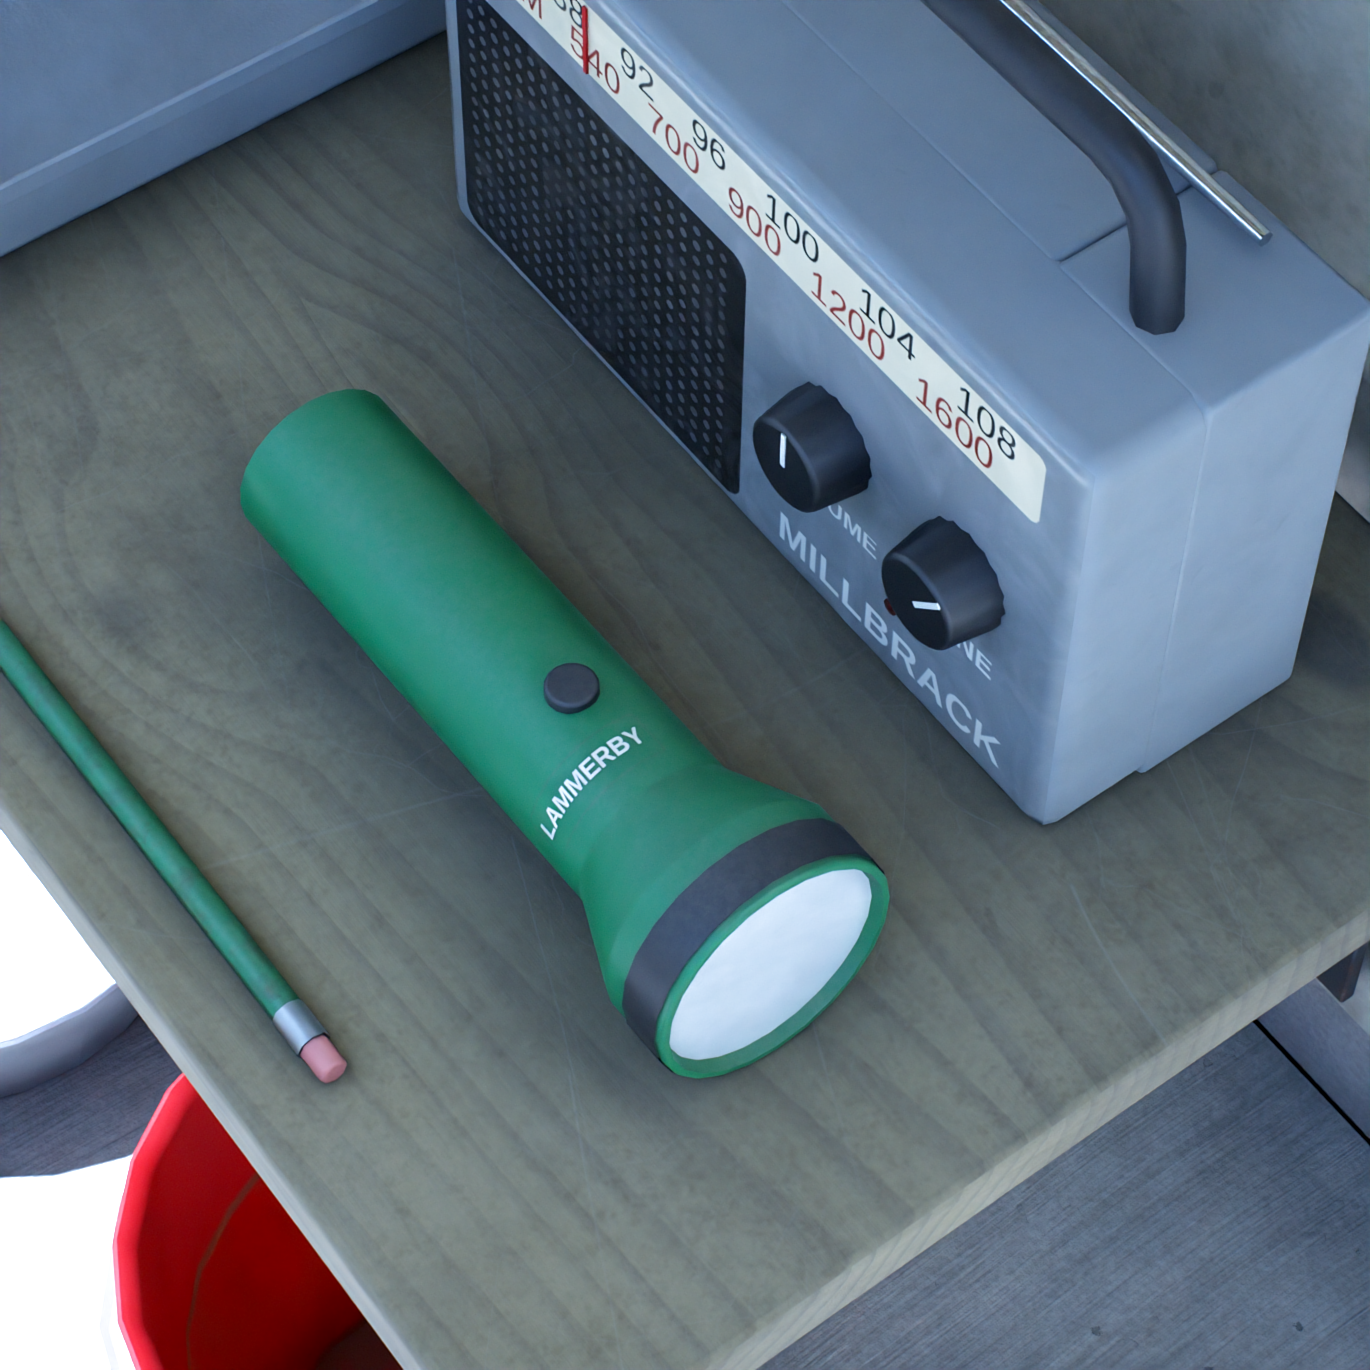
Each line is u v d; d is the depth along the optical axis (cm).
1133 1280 109.2
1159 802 85.5
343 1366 106.8
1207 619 82.2
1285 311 77.1
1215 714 86.0
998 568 79.7
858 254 78.2
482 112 90.7
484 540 84.2
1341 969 102.1
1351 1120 115.9
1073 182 79.1
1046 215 78.5
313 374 92.4
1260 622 84.1
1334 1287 109.2
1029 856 84.6
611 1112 80.6
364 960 82.7
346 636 87.8
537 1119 80.5
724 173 81.4
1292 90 86.8
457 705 82.3
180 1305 97.1
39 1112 111.8
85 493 90.1
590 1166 79.8
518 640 82.1
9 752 85.7
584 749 80.4
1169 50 89.8
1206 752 86.3
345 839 84.5
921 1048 81.6
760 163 79.8
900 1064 81.4
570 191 88.6
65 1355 107.3
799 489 82.6
